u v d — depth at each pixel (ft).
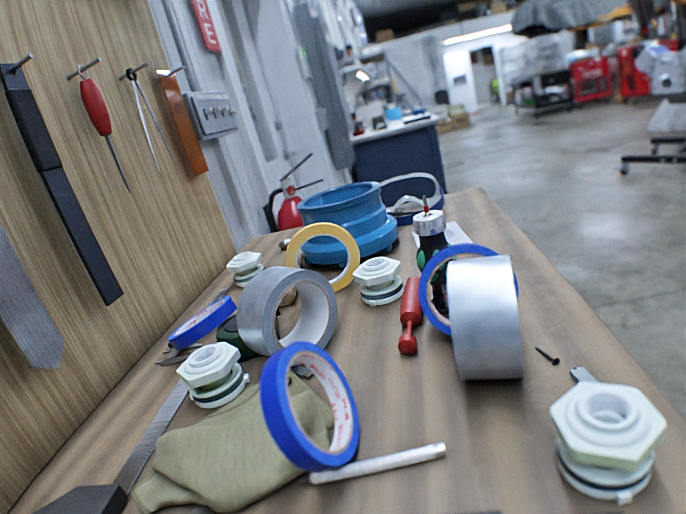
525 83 28.684
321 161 7.366
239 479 0.929
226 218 3.255
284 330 1.718
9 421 1.123
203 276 2.477
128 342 1.747
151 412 1.385
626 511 0.675
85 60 1.757
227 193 3.370
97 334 1.581
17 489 1.075
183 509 0.951
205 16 3.379
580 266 7.251
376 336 1.491
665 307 5.474
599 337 1.160
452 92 42.380
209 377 1.284
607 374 1.016
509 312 0.944
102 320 1.624
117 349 1.673
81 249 1.463
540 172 13.926
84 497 0.963
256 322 1.306
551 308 1.367
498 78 45.431
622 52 23.069
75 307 1.498
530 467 0.835
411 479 0.892
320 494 0.913
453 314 0.991
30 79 1.429
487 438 0.943
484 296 0.978
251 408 1.220
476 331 0.968
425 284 1.309
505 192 12.742
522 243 1.922
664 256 6.733
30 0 1.432
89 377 1.492
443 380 1.178
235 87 3.800
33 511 1.013
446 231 2.306
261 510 0.905
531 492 0.780
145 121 2.172
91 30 1.817
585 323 1.240
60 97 1.582
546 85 26.006
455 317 0.988
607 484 0.693
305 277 1.406
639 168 11.630
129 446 1.230
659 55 9.584
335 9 14.865
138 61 2.183
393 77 40.483
